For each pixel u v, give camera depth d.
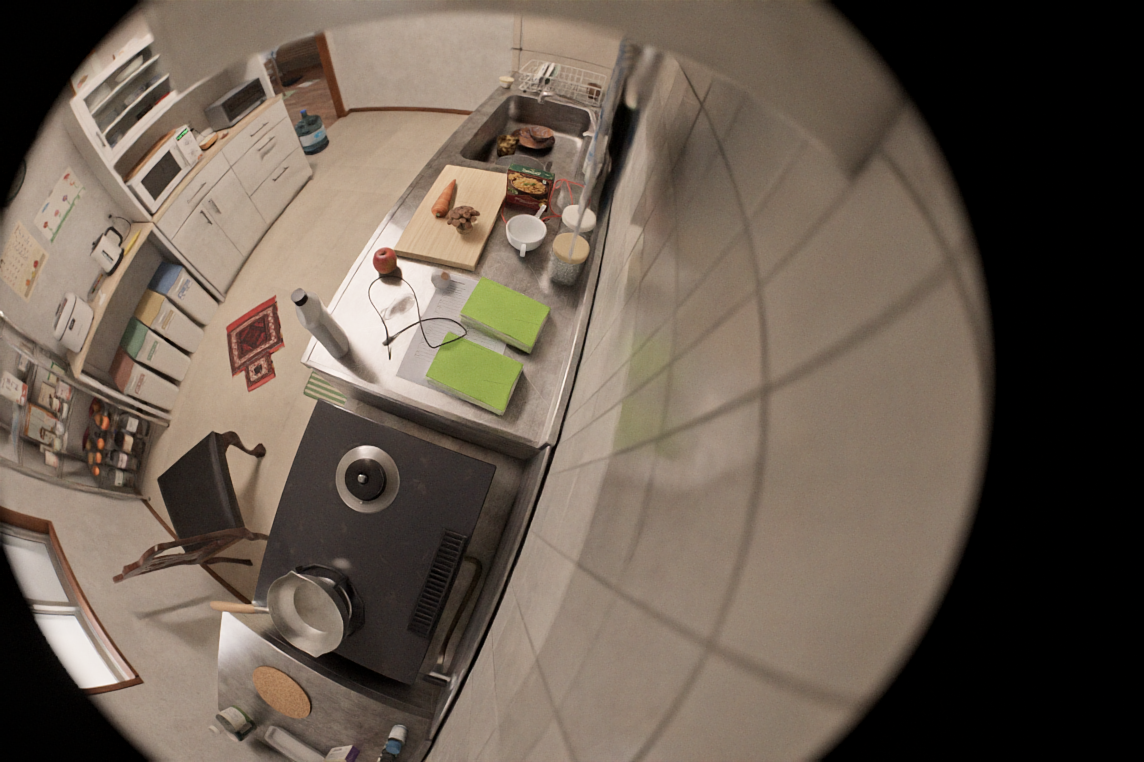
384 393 0.738
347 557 0.656
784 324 0.099
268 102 1.377
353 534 0.675
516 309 0.764
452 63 2.018
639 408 0.260
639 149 0.537
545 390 0.746
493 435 0.724
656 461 0.195
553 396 0.738
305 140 2.218
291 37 0.068
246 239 1.850
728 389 0.136
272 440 1.564
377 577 0.643
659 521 0.160
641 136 0.534
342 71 2.166
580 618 0.196
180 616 0.716
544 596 0.306
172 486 1.025
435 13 0.062
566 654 0.182
